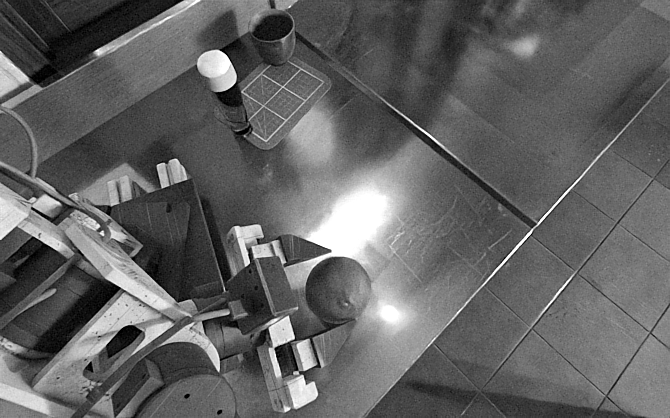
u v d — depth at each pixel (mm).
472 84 602
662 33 642
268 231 503
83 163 552
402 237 496
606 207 1473
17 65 487
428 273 475
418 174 535
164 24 539
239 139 565
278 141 560
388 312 456
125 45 520
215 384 204
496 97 591
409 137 562
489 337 1280
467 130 565
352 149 555
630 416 1175
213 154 555
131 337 245
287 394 290
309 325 451
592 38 640
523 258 1393
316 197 523
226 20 610
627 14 663
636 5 672
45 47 538
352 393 420
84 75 509
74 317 215
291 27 586
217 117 581
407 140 560
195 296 292
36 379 194
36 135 519
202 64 426
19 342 198
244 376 429
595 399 1196
